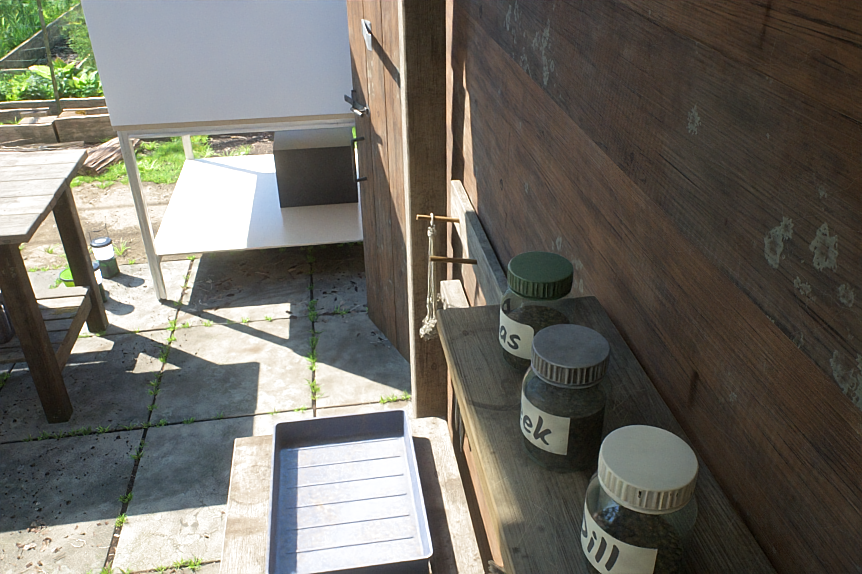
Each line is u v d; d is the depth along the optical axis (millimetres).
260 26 2905
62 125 5262
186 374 2992
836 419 423
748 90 482
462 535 1569
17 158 2891
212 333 3241
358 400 2835
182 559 2203
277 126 3134
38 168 2798
